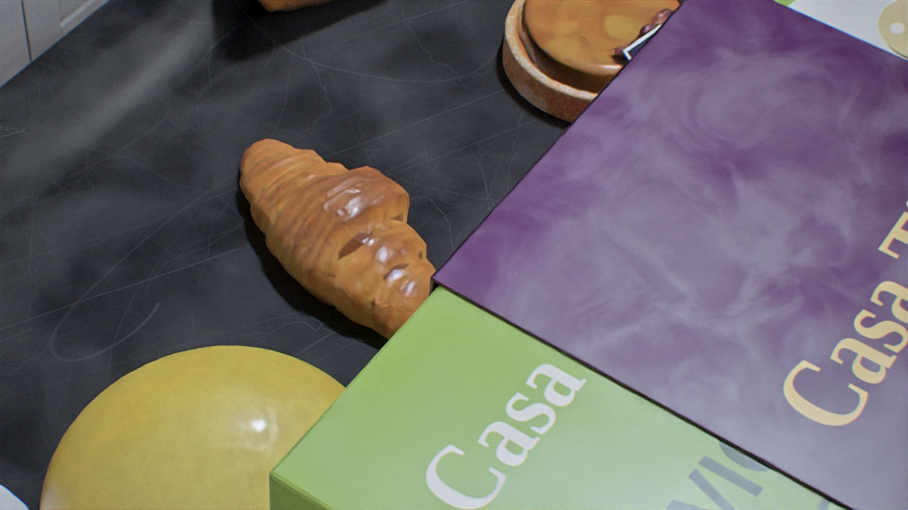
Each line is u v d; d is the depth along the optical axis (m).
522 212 0.476
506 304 0.455
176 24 0.771
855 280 0.464
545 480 0.423
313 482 0.420
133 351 0.656
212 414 0.504
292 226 0.665
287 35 0.769
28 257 0.684
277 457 0.501
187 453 0.499
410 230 0.673
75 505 0.511
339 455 0.425
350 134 0.732
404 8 0.782
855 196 0.483
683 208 0.479
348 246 0.659
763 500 0.421
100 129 0.729
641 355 0.446
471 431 0.431
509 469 0.424
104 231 0.694
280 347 0.660
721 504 0.420
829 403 0.438
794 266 0.467
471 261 0.464
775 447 0.429
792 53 0.519
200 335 0.662
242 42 0.765
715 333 0.451
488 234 0.470
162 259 0.685
